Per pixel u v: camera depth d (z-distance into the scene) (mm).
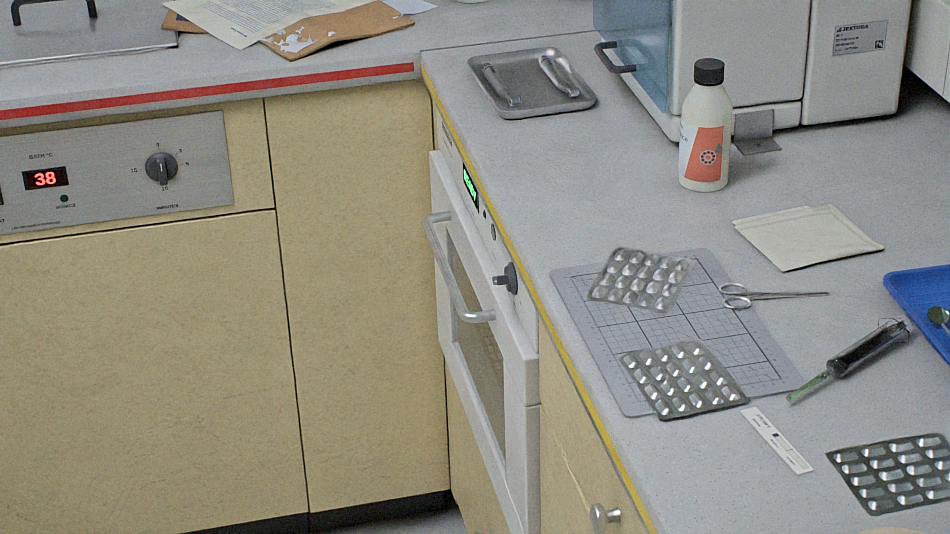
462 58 2111
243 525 2596
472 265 1963
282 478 2478
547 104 1966
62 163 2114
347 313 2347
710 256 1624
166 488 2435
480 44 2157
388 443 2491
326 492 2513
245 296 2290
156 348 2301
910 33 1868
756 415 1381
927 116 1909
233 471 2448
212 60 2131
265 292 2294
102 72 2105
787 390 1411
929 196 1730
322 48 2157
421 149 2233
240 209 2215
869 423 1370
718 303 1543
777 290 1567
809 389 1417
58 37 2199
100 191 2148
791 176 1782
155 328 2283
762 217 1695
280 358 2360
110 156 2125
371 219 2273
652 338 1492
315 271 2296
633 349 1476
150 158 2135
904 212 1700
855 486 1294
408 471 2530
